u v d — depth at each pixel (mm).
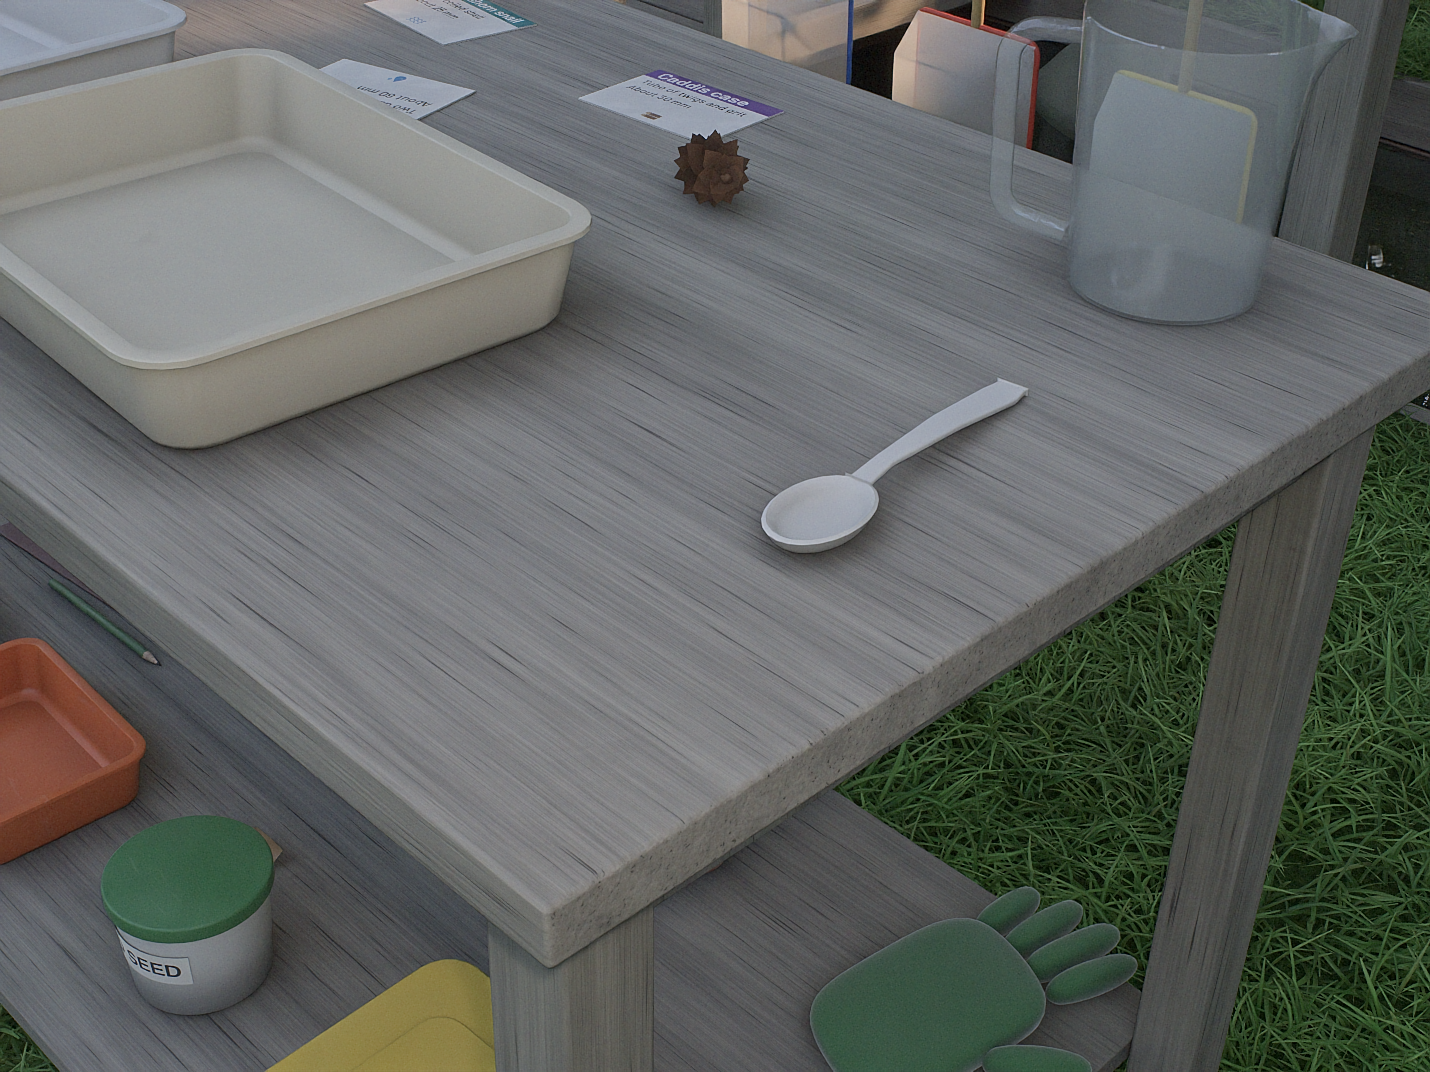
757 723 665
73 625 1611
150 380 778
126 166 1045
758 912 1345
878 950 1316
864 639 709
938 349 906
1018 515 784
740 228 1018
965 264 987
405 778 636
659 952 1310
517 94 1180
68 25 1209
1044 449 829
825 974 1296
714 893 1360
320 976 1284
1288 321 940
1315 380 889
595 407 851
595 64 1229
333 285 939
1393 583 2054
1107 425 849
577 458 814
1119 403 866
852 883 1372
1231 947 1175
